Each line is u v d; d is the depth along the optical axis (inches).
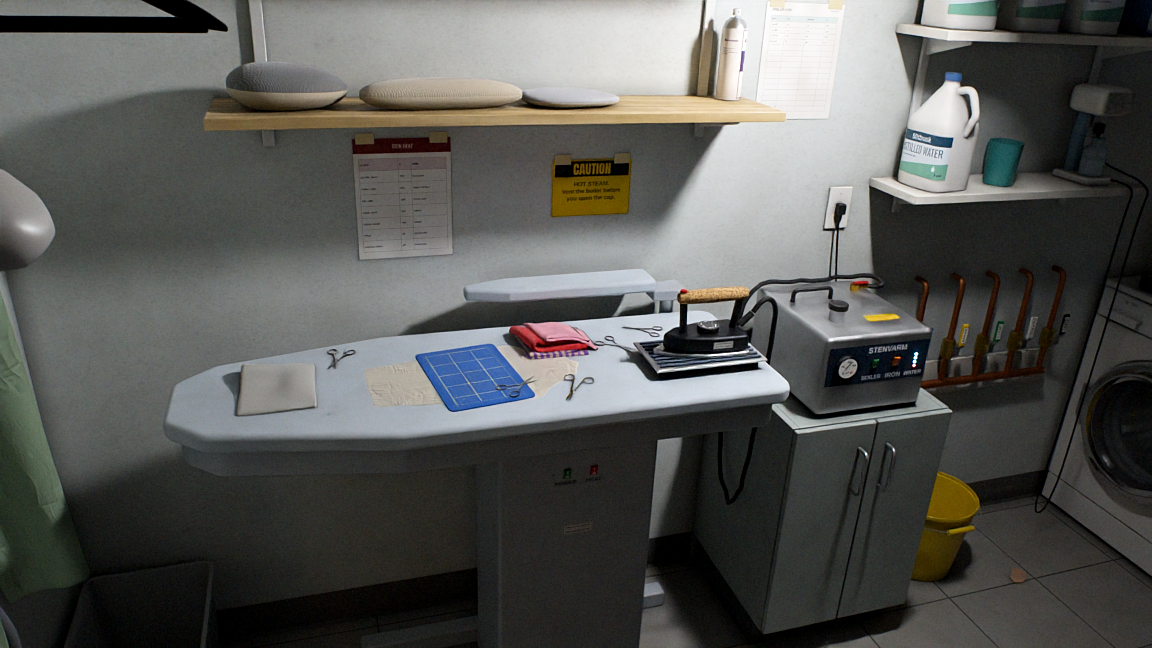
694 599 98.45
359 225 76.36
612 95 72.60
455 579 95.38
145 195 69.96
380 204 76.19
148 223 70.89
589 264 85.06
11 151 65.66
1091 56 93.88
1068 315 103.48
